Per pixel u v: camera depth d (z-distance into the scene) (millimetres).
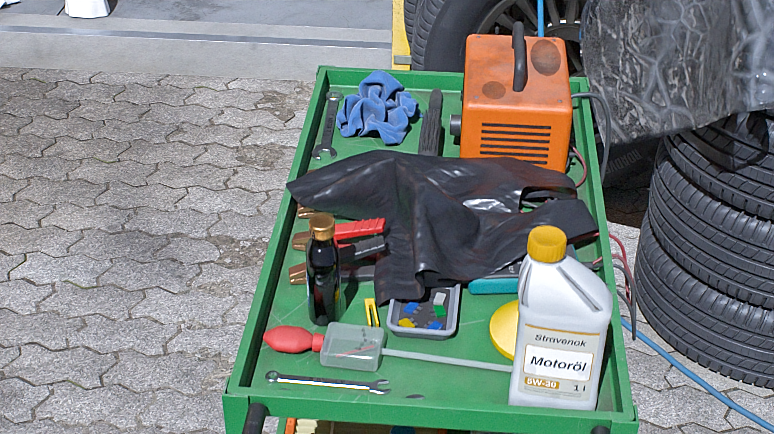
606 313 1113
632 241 2782
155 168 3052
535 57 1666
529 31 2697
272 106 3348
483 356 1294
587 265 1411
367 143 1694
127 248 2741
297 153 1609
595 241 1482
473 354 1297
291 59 3606
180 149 3133
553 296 1103
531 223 1408
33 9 3915
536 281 1103
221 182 2992
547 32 2713
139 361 2399
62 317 2521
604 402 1233
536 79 1607
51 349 2432
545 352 1150
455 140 1703
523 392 1190
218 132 3215
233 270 2671
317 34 3764
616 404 1226
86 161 3076
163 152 3119
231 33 3765
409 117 1761
